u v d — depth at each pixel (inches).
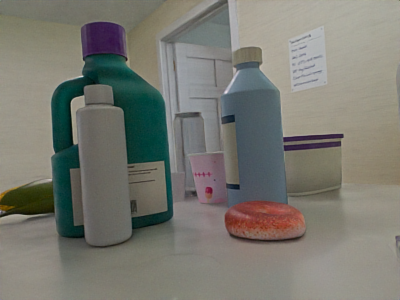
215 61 125.14
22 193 21.84
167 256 11.84
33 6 107.08
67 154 15.38
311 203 20.11
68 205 15.39
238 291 8.58
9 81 111.87
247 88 17.97
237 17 82.61
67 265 11.71
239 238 13.48
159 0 109.19
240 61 18.90
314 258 10.61
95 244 13.66
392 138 54.76
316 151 23.69
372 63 56.62
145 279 9.85
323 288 8.41
